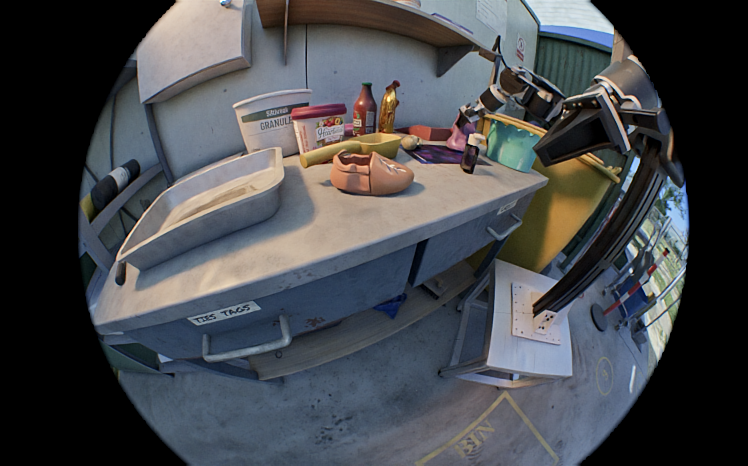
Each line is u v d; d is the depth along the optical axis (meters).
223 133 0.391
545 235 0.566
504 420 0.393
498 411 0.444
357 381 0.628
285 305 0.178
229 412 0.330
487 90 0.281
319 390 0.569
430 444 0.373
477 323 0.861
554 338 0.341
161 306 0.070
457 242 0.300
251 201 0.148
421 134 0.543
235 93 0.335
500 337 0.396
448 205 0.221
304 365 0.493
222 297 0.110
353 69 0.479
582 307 0.791
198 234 0.126
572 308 0.813
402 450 0.358
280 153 0.243
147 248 0.079
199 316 0.115
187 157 0.344
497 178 0.327
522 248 0.698
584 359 0.469
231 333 0.159
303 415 0.454
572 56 0.396
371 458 0.323
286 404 0.477
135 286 0.064
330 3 0.196
